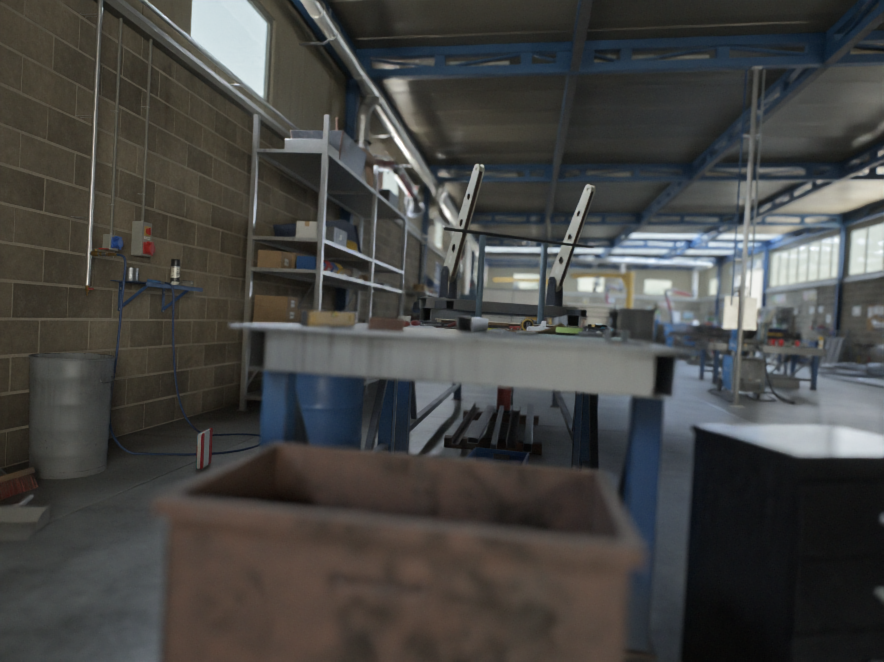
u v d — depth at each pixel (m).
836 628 1.363
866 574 1.378
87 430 3.223
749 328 8.052
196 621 1.049
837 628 1.364
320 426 2.989
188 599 1.051
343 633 1.012
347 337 1.759
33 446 3.175
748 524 1.472
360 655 1.008
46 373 3.131
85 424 3.214
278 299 5.694
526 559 0.968
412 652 0.995
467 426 4.892
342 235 6.185
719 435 1.570
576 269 37.140
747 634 1.458
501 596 0.974
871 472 1.395
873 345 17.426
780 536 1.376
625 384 1.649
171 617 1.056
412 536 0.972
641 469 1.761
